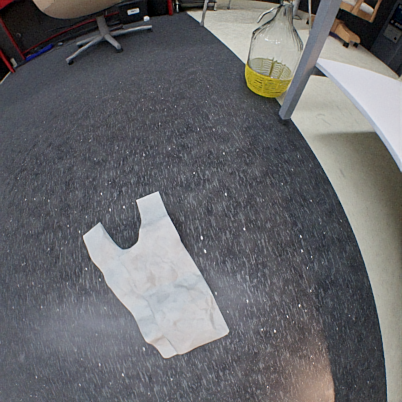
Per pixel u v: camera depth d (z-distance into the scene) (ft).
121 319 1.031
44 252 1.194
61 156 1.579
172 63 2.223
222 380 0.866
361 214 1.301
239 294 1.104
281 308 1.053
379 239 1.201
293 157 1.525
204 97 1.852
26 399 0.616
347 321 0.965
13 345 0.829
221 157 1.518
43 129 1.787
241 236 1.257
